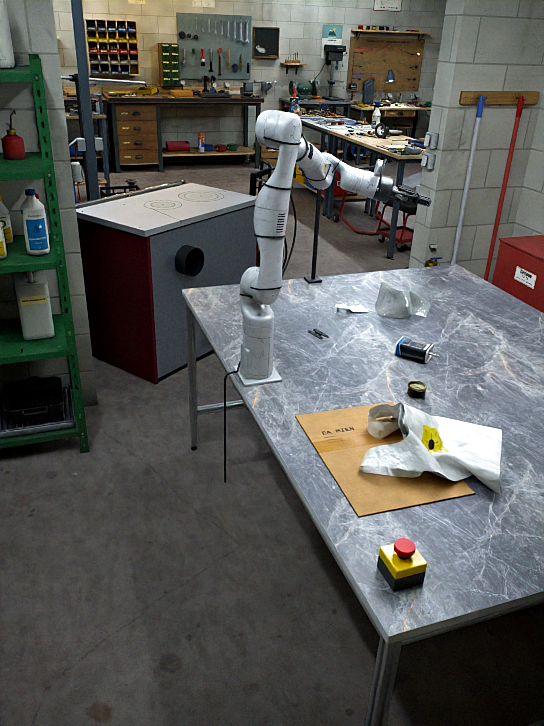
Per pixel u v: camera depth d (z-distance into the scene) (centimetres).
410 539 133.4
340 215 633.9
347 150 964.4
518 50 307.0
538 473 155.1
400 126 929.0
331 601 215.0
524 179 342.3
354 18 879.1
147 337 328.7
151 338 327.1
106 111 829.8
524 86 316.9
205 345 365.2
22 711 177.2
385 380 193.9
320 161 180.6
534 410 181.3
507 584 123.3
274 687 186.3
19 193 262.9
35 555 228.8
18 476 267.9
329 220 644.8
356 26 884.9
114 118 780.7
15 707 178.1
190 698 182.3
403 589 121.3
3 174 221.9
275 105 898.0
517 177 340.5
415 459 147.7
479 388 191.5
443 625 116.1
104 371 350.8
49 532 239.3
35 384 296.1
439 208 333.3
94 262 332.3
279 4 839.4
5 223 254.3
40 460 278.1
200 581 220.8
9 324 279.2
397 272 281.5
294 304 244.8
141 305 322.1
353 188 189.6
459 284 270.7
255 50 854.3
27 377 301.0
